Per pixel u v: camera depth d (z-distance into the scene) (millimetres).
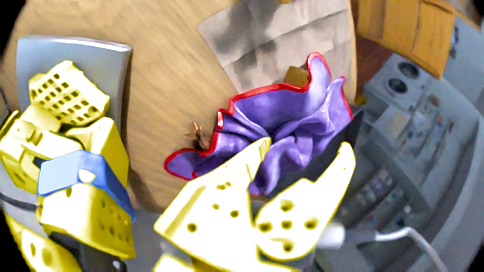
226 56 122
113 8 52
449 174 803
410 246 792
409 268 385
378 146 1444
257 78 150
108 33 63
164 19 80
